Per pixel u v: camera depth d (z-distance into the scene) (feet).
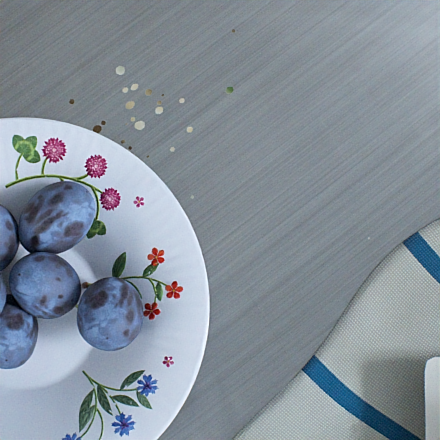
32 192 2.085
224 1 2.224
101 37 2.222
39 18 2.236
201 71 2.200
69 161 2.051
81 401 2.019
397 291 2.099
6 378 2.084
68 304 1.991
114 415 1.971
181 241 2.005
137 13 2.228
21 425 2.008
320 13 2.211
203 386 2.088
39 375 2.082
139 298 1.987
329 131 2.166
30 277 1.948
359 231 2.128
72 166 2.051
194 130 2.179
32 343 1.992
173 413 1.947
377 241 2.123
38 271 1.954
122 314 1.923
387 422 2.056
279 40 2.204
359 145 2.158
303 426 2.061
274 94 2.185
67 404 2.026
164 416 1.948
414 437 2.049
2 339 1.955
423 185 2.138
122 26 2.224
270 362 2.091
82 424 1.983
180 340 1.976
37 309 1.972
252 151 2.166
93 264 2.105
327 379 2.075
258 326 2.104
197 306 1.981
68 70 2.213
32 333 1.995
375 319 2.091
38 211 1.983
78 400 2.024
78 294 2.013
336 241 2.126
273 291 2.115
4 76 2.217
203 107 2.186
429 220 2.125
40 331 2.097
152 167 2.169
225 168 2.162
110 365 2.036
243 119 2.178
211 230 2.141
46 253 1.997
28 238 2.002
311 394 2.071
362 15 2.206
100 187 2.047
